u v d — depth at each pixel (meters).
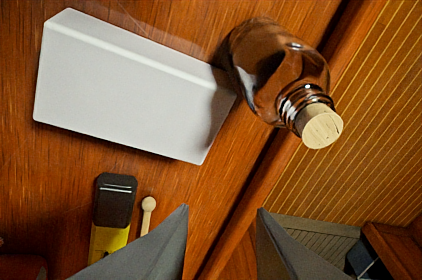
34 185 0.225
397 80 1.259
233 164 0.238
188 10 0.166
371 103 1.312
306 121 0.100
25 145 0.203
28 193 0.228
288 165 1.469
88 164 0.220
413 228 1.880
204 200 0.258
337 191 1.632
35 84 0.180
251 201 0.240
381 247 1.701
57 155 0.212
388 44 1.157
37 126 0.196
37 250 0.268
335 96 1.267
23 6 0.155
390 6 1.070
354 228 1.859
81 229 0.260
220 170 0.240
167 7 0.164
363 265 1.869
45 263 0.272
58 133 0.201
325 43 0.188
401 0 1.063
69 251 0.275
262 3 0.169
